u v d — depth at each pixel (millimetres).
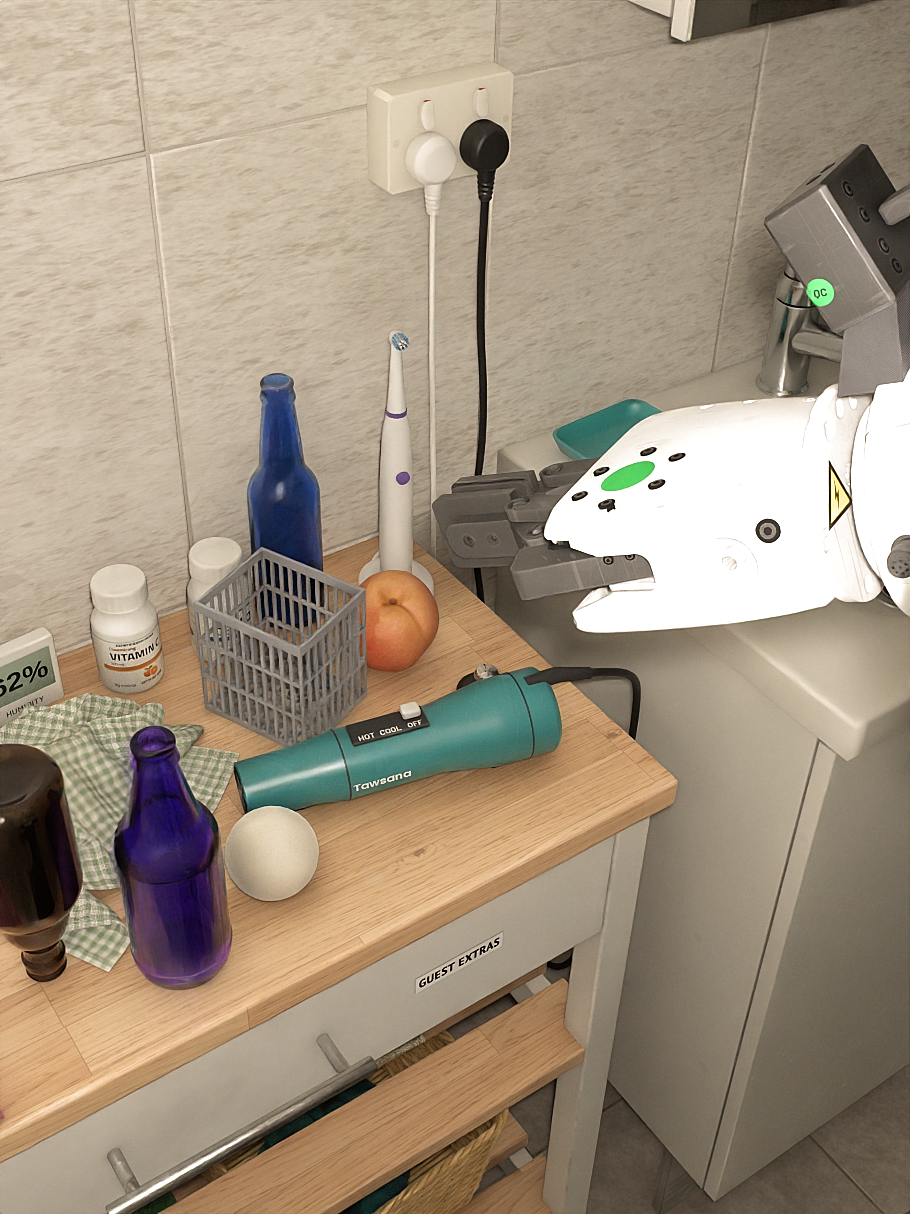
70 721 1111
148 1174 992
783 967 1292
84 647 1202
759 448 487
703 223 1369
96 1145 938
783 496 461
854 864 1257
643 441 539
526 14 1123
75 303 1034
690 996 1431
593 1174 1704
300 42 1025
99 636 1124
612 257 1323
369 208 1137
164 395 1121
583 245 1293
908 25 1384
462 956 1078
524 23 1127
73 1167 937
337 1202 1182
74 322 1042
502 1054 1293
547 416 1389
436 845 1042
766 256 1448
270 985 944
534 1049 1298
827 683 1115
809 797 1161
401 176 1096
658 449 522
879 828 1246
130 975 948
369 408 1251
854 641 1156
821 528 463
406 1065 1577
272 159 1063
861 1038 1528
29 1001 930
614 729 1141
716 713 1228
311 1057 1033
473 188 1187
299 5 1009
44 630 1117
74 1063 896
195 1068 956
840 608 1189
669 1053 1509
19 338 1024
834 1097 1585
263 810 981
